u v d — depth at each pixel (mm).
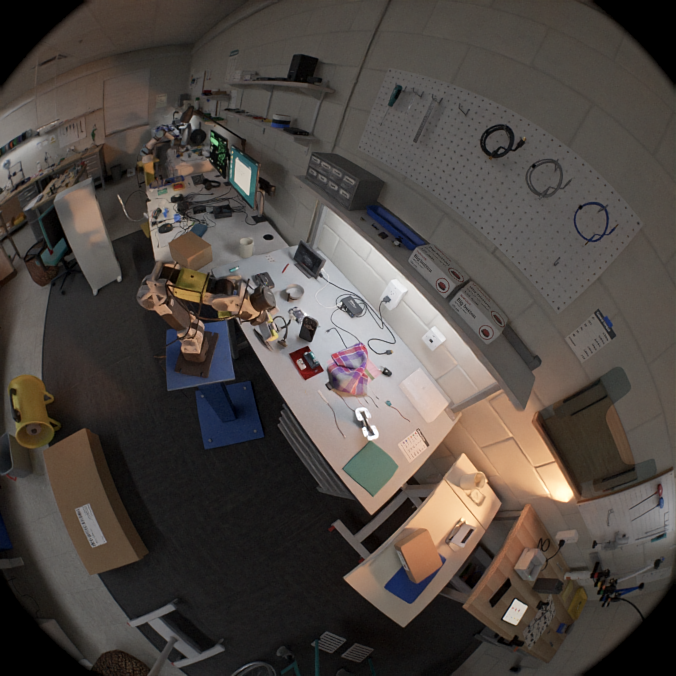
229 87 1275
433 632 710
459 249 694
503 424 775
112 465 927
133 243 1957
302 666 442
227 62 1115
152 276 419
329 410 790
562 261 427
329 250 1222
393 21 326
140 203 2381
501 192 486
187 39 1154
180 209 1334
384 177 783
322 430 743
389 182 778
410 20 292
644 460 246
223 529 1002
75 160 1490
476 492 822
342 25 436
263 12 540
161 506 936
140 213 2262
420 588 529
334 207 758
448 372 929
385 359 980
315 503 1267
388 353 989
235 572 851
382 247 681
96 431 985
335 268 1218
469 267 693
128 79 1265
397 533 663
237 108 1261
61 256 1134
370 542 1179
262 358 825
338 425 768
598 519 369
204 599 653
